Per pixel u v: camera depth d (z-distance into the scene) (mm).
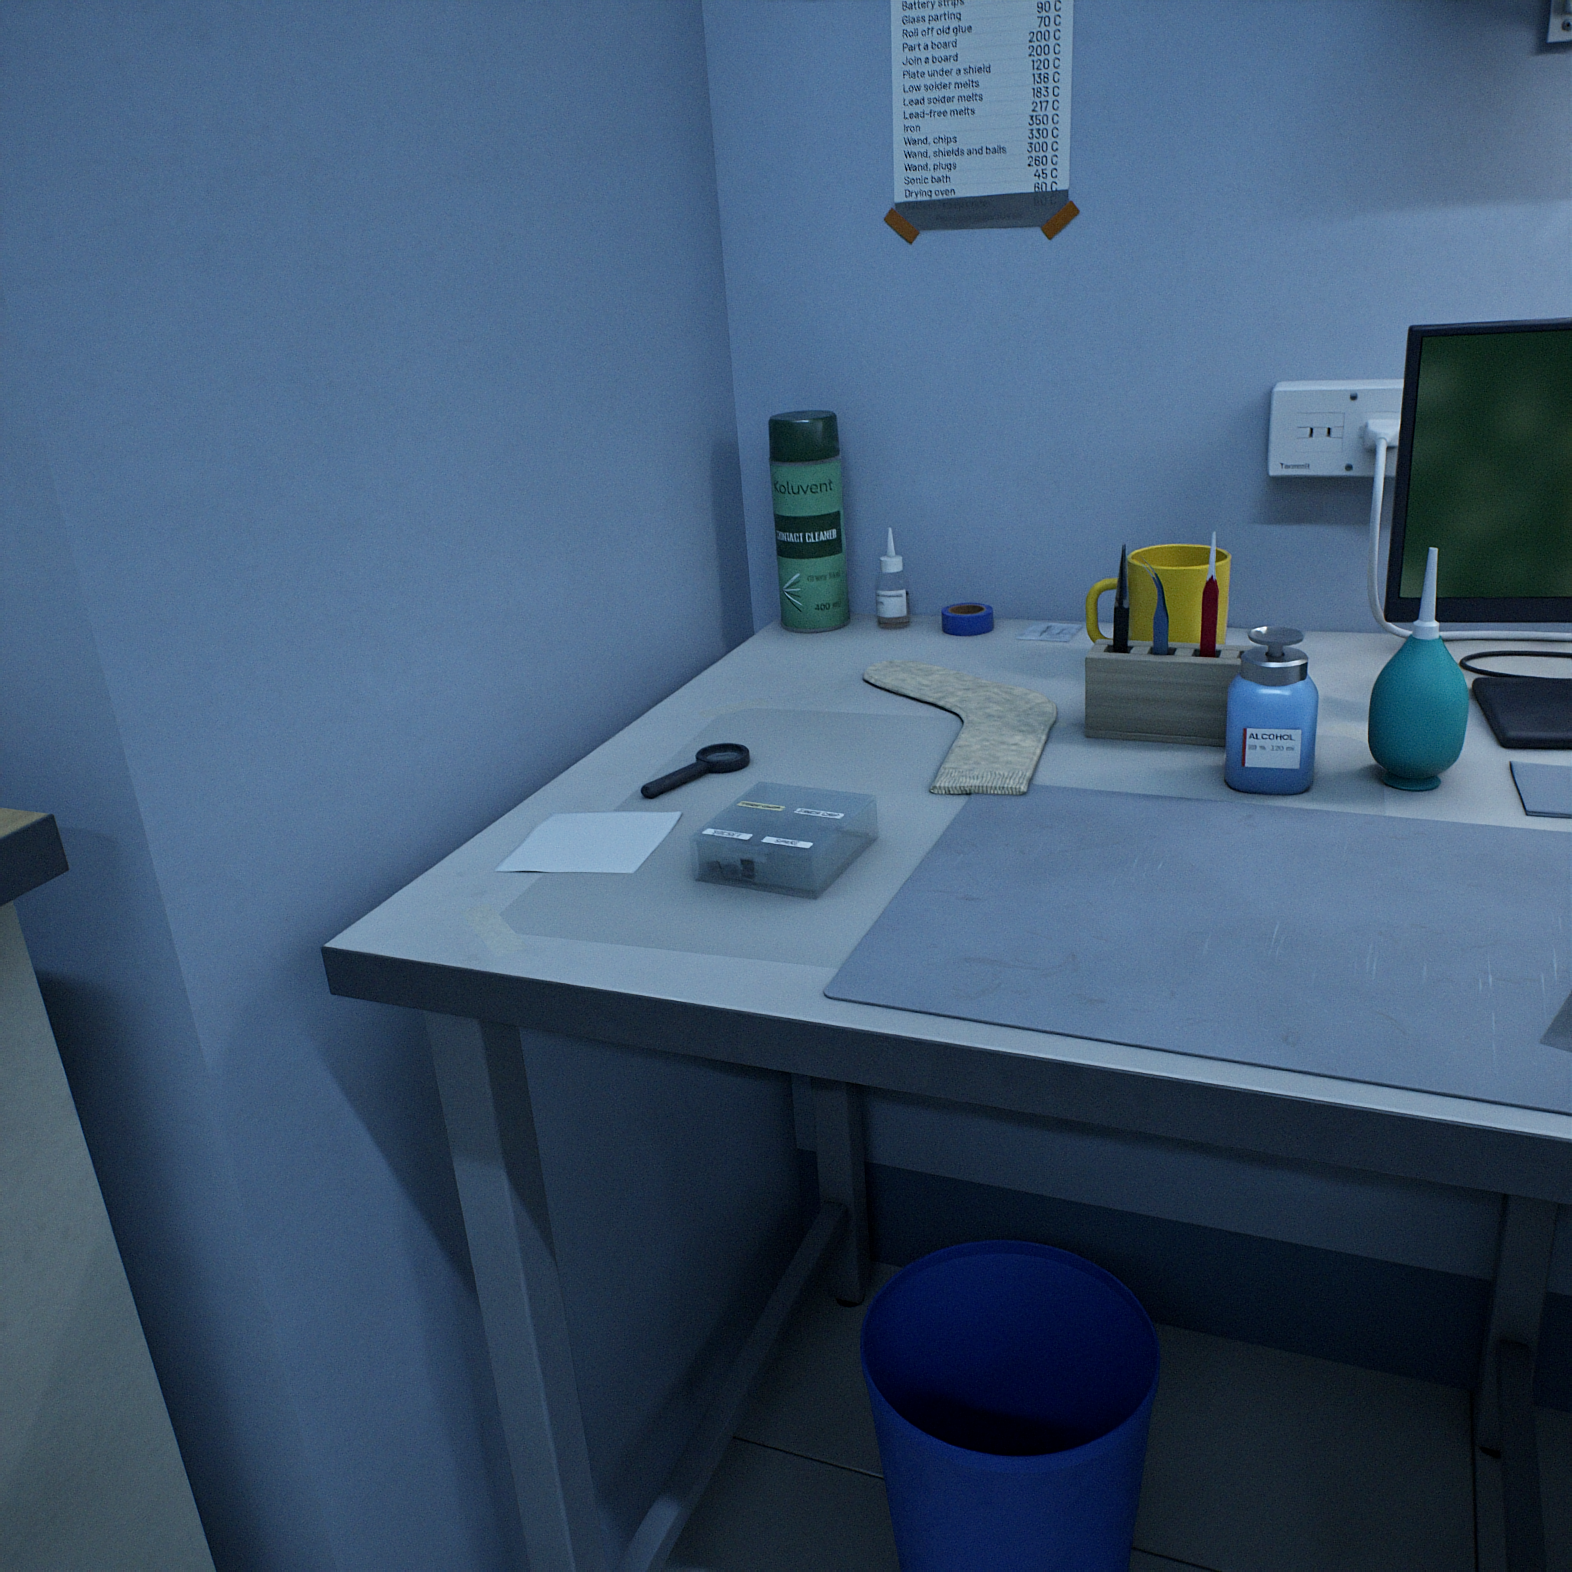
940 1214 1614
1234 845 843
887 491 1322
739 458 1365
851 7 1180
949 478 1296
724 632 1366
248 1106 826
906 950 755
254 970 821
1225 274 1148
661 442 1220
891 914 794
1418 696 868
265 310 788
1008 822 896
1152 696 997
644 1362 1333
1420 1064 628
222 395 765
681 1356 1408
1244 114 1102
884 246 1241
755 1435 1454
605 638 1159
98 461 695
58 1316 764
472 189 950
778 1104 1593
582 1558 1034
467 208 947
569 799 988
